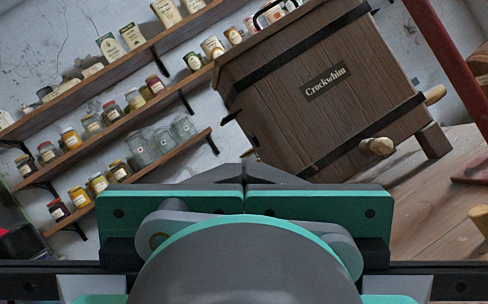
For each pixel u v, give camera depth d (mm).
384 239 112
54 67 2141
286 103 630
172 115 2208
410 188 619
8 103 2114
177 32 1994
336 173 639
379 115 647
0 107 2110
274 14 2019
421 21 500
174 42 2115
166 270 72
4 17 2113
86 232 2157
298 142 632
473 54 1833
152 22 2199
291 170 632
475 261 109
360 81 643
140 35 1987
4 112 1925
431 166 652
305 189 113
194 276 65
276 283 62
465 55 2395
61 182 2141
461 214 455
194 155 2218
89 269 106
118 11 2180
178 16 1993
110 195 109
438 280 105
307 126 634
